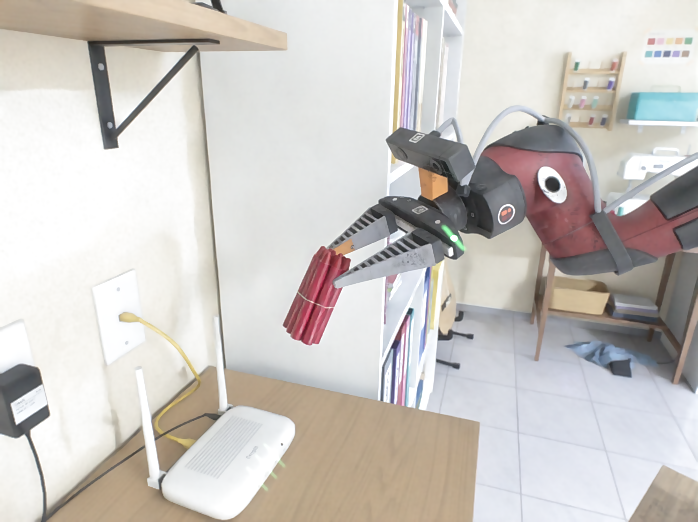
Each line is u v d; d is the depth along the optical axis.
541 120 0.580
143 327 0.691
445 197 0.521
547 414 1.925
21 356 0.509
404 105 0.921
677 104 2.067
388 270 0.480
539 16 2.269
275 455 0.626
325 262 0.482
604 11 2.184
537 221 0.568
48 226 0.531
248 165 0.772
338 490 0.601
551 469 1.638
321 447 0.674
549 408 1.963
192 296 0.811
